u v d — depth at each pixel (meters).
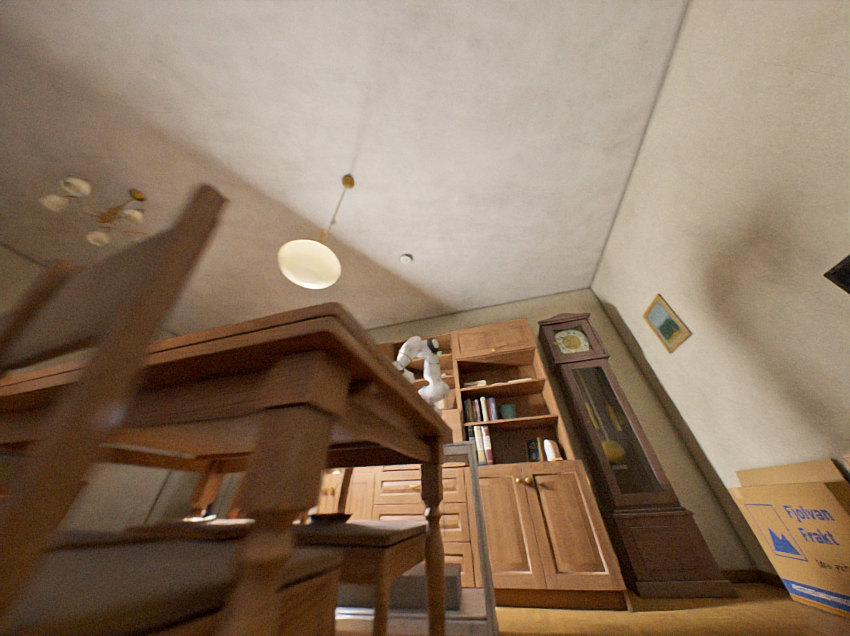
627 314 2.306
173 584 0.220
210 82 1.397
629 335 2.338
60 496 0.165
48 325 0.321
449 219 2.178
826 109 0.822
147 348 0.232
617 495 1.610
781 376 1.141
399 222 2.189
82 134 1.556
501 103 1.530
